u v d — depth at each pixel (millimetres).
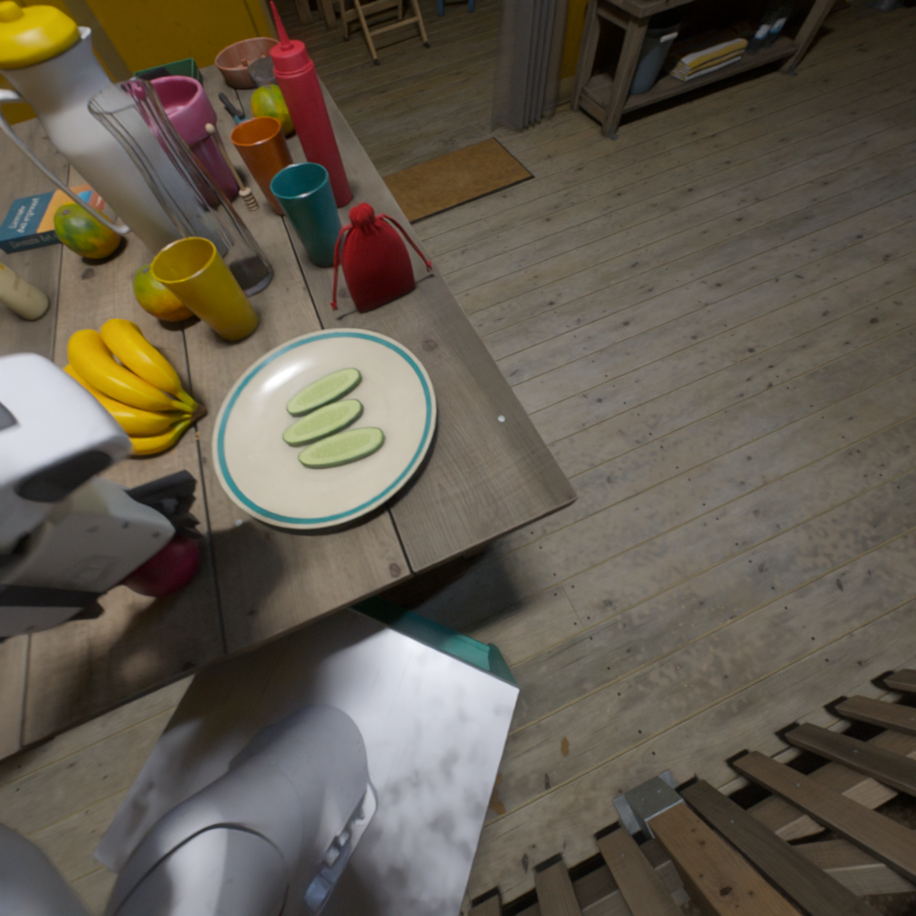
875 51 1987
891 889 489
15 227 590
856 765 639
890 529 994
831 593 944
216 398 435
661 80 1868
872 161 1620
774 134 1762
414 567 333
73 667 323
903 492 1031
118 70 1352
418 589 1037
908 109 1751
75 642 332
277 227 565
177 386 384
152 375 367
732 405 1194
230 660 495
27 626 214
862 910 442
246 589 338
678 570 998
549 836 799
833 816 568
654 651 925
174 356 470
